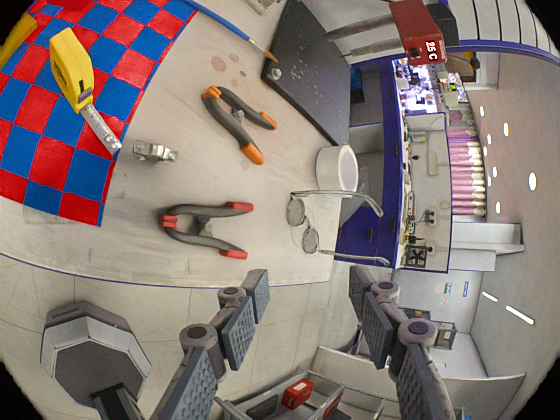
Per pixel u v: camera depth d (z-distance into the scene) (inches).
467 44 11.59
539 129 40.04
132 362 20.80
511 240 70.99
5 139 2.37
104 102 5.24
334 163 14.41
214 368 2.67
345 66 19.54
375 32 16.16
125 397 16.19
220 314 3.56
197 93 8.17
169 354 34.72
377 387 60.33
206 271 8.83
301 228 14.19
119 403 14.66
